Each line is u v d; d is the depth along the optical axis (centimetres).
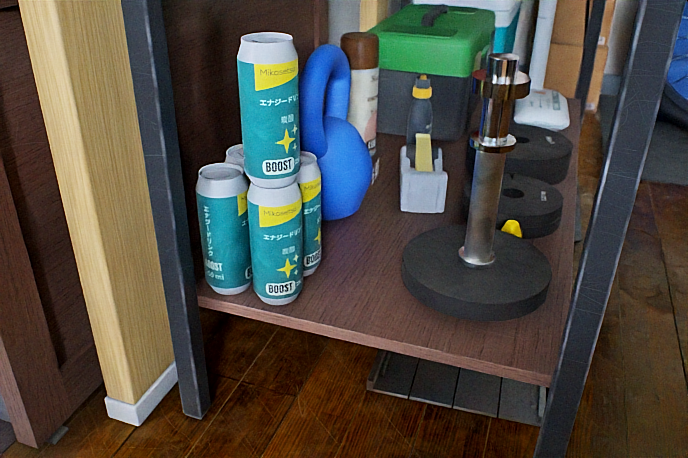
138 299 66.5
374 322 62.1
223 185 59.6
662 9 37.5
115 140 58.4
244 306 64.2
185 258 61.9
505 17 145.9
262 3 100.0
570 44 164.8
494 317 59.9
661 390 76.7
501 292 60.6
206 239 62.6
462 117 103.8
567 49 165.2
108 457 66.7
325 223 80.0
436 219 81.4
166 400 74.3
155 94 52.8
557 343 59.5
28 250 61.8
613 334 86.3
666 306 92.2
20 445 67.9
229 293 65.7
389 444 68.9
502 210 76.8
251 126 54.8
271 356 81.6
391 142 105.3
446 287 61.3
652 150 146.4
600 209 44.5
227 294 65.9
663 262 103.5
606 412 73.4
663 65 38.9
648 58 39.0
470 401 74.3
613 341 85.0
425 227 79.4
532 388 75.2
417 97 92.6
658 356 82.3
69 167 55.9
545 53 147.6
